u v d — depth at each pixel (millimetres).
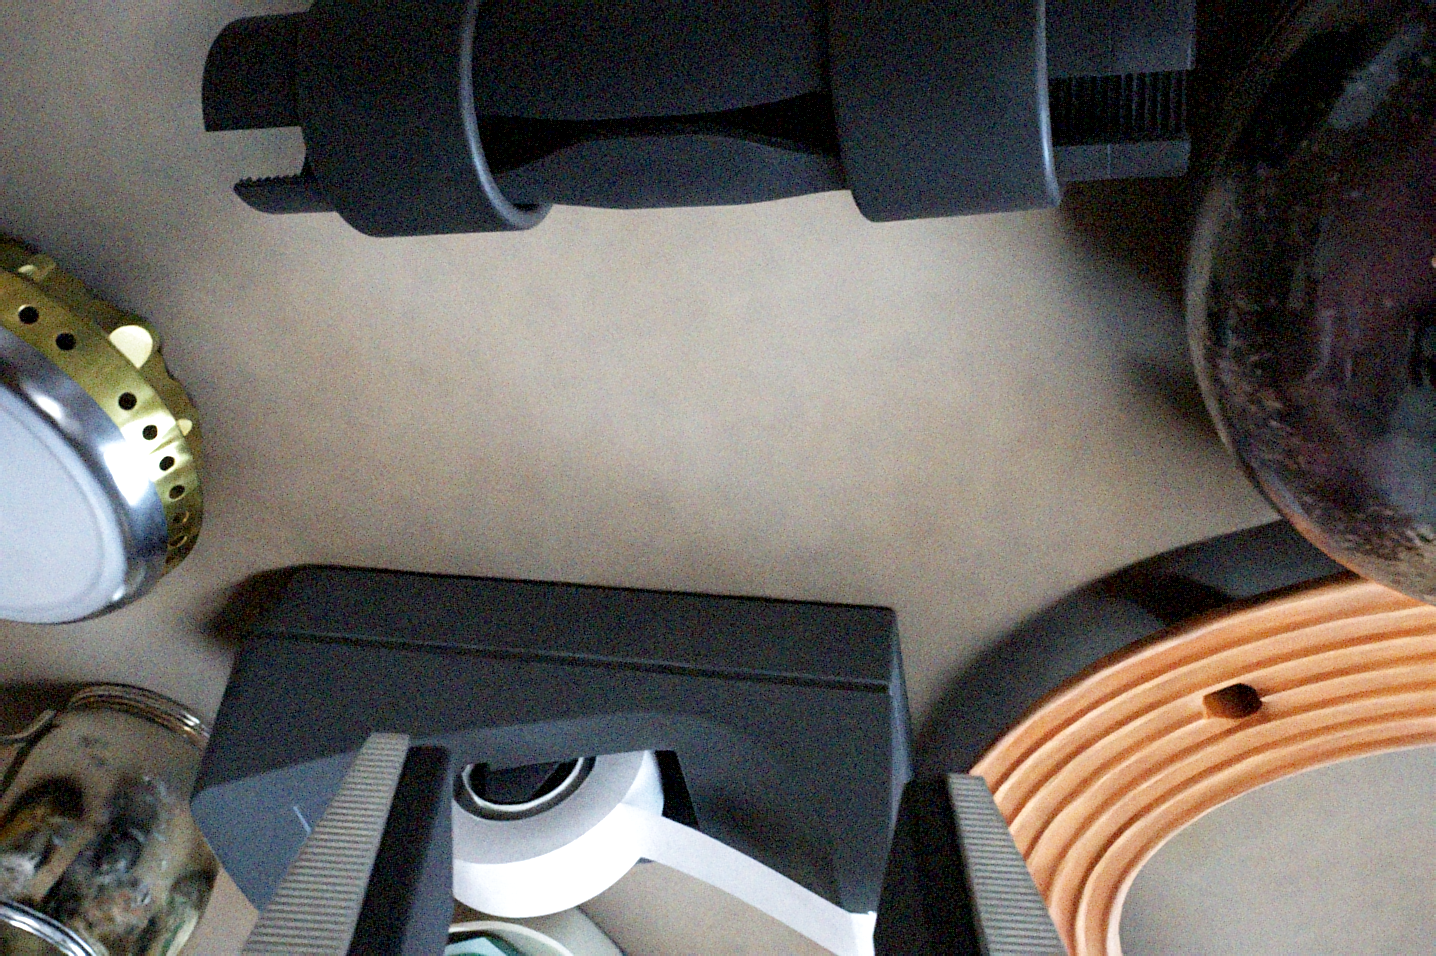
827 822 254
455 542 311
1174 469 250
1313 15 159
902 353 247
